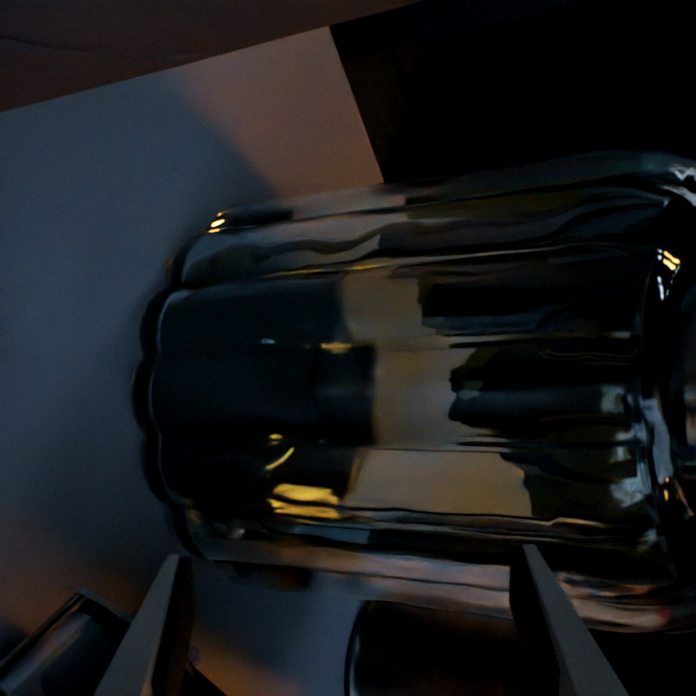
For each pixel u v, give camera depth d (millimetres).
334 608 335
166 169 291
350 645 337
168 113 292
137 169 283
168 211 291
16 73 57
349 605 340
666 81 1400
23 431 256
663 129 1362
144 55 57
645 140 1367
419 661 330
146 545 282
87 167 272
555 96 1490
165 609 171
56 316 264
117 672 154
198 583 294
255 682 309
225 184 306
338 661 335
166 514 287
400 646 334
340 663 336
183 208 295
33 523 257
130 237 281
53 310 263
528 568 181
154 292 286
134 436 280
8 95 63
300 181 329
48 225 263
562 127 1453
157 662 161
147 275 285
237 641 304
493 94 1557
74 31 51
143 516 281
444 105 1599
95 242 273
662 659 294
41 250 261
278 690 316
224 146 307
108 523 273
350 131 348
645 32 1464
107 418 274
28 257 258
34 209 260
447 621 335
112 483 274
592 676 150
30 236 259
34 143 260
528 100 1513
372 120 1622
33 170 260
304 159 331
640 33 1468
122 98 280
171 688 161
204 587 296
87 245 271
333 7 51
